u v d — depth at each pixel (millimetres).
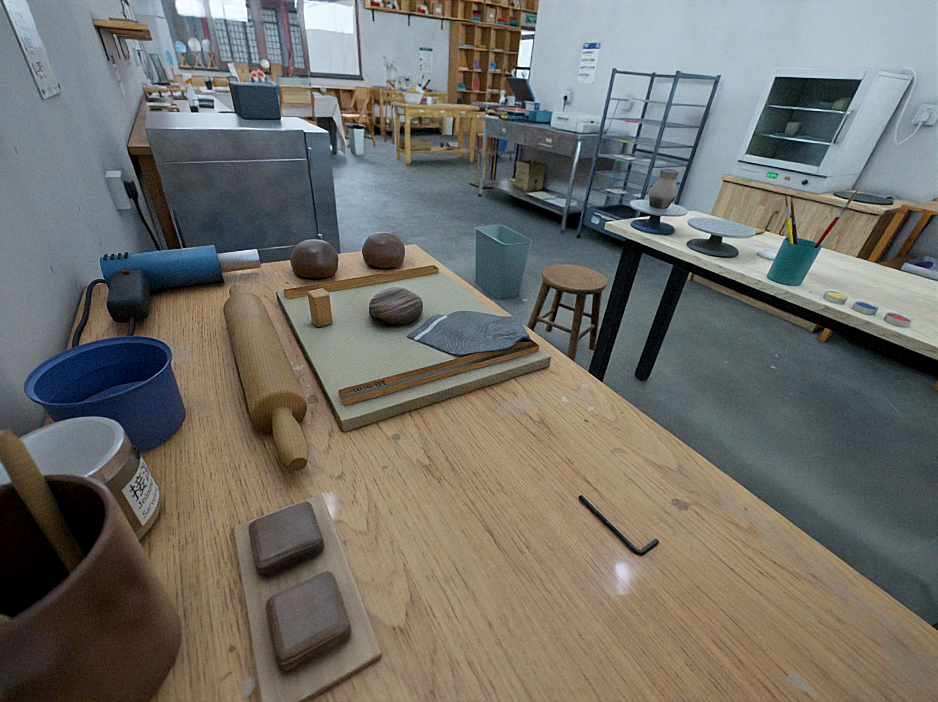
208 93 5368
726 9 2822
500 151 6836
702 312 2644
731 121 2954
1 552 246
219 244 1510
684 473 450
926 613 1151
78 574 199
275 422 423
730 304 2772
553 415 515
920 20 2125
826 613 336
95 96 1373
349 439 461
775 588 351
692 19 3012
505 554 361
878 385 2077
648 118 3465
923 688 297
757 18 2690
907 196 2310
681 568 360
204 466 418
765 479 1518
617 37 3529
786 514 1396
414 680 282
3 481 287
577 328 1914
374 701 271
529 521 389
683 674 295
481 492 413
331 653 285
